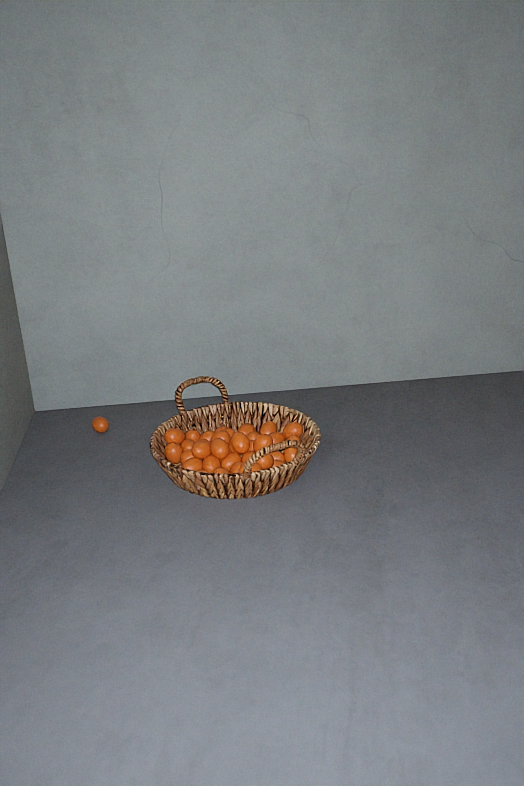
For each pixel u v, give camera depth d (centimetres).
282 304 209.5
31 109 181.8
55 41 176.8
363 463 174.3
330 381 220.7
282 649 116.2
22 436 193.6
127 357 209.5
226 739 100.2
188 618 124.1
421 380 223.5
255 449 170.7
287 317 211.2
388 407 205.1
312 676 110.6
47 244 194.7
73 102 182.4
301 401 211.6
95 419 195.0
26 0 172.8
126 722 103.7
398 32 186.0
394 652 114.6
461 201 204.8
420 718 102.3
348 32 184.4
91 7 175.1
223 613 125.0
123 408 211.8
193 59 182.2
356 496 160.0
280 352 215.0
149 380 213.1
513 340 223.4
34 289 198.8
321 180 197.6
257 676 111.0
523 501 155.3
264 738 100.1
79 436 194.9
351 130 193.6
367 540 143.9
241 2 178.8
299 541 144.5
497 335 222.0
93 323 204.5
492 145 199.9
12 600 130.6
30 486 170.0
